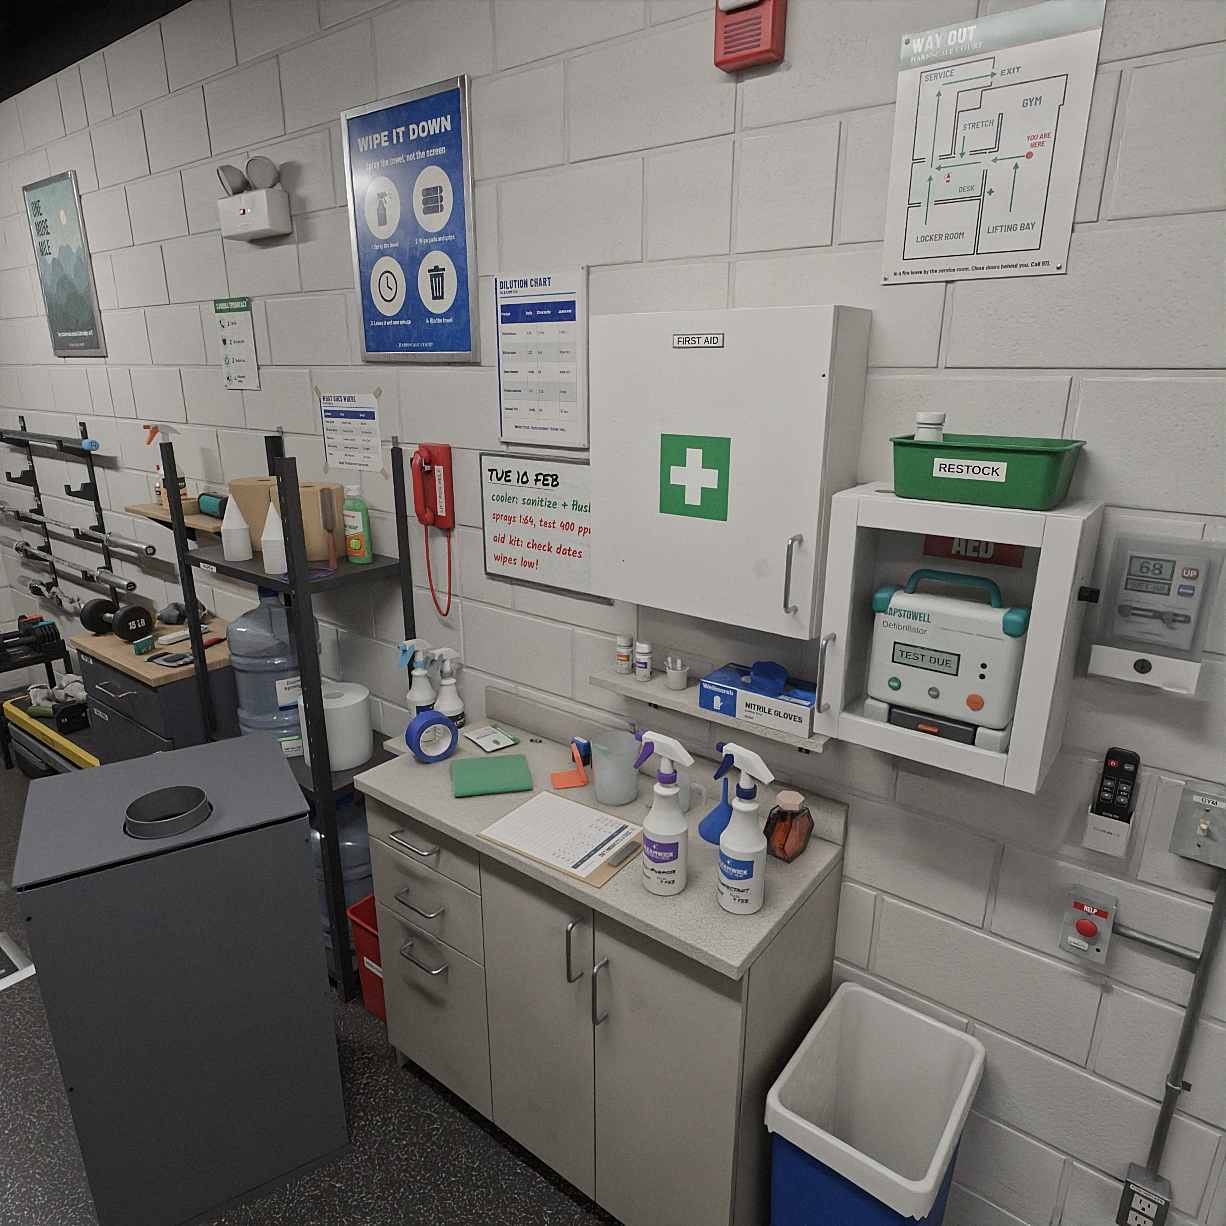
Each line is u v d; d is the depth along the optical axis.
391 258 2.049
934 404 1.348
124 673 2.654
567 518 1.886
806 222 1.407
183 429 2.937
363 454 2.321
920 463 1.207
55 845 1.555
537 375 1.841
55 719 3.315
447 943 1.863
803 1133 1.361
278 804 1.706
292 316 2.377
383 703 2.558
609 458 1.587
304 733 2.332
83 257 3.081
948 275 1.287
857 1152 1.311
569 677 2.023
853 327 1.323
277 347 2.459
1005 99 1.187
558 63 1.636
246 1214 1.804
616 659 1.912
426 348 2.047
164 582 3.341
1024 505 1.138
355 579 2.165
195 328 2.726
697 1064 1.449
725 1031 1.388
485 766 1.923
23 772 3.761
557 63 1.638
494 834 1.661
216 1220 1.791
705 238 1.529
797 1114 1.518
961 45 1.204
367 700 2.375
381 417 2.235
